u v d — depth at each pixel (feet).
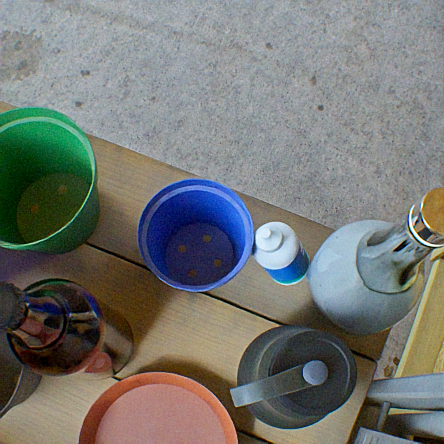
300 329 1.481
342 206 4.906
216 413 1.794
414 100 5.176
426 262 4.773
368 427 2.306
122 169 2.025
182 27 5.385
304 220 1.973
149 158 2.035
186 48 5.321
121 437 1.780
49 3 5.486
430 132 5.090
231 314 1.890
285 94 5.188
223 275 1.918
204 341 1.868
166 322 1.884
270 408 1.421
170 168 2.025
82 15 5.438
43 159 1.927
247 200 1.993
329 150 5.042
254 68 5.260
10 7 5.484
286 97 5.180
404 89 5.206
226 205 1.766
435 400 1.240
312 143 5.060
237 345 1.864
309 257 1.939
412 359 4.407
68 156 1.897
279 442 1.780
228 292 1.910
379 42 5.342
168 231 1.900
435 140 5.069
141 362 1.850
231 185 4.959
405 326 4.633
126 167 2.027
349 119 5.122
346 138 5.072
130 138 5.079
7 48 5.350
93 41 5.353
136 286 1.916
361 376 1.834
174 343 1.866
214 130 5.095
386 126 5.104
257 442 1.781
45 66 5.287
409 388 1.374
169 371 1.842
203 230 1.959
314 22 5.399
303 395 1.222
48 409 1.808
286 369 1.237
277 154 5.033
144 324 1.883
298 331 1.411
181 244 1.946
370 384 1.838
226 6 5.449
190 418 1.796
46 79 5.249
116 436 1.780
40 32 5.392
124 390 1.803
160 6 5.454
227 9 5.439
